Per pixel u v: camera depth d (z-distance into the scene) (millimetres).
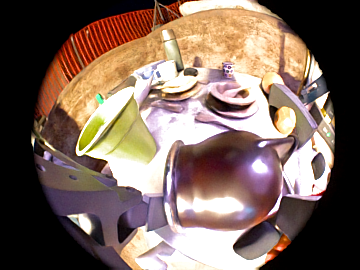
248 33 281
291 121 78
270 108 157
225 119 171
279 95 111
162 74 347
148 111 251
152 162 153
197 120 185
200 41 624
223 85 197
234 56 554
